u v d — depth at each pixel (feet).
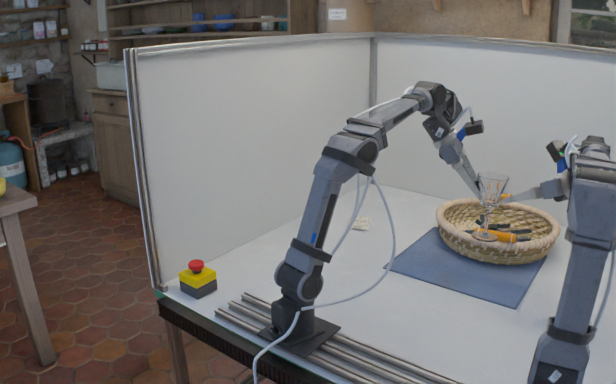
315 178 3.143
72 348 6.790
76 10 14.263
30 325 6.079
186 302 3.861
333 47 5.329
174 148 3.944
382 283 4.095
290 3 8.257
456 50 5.301
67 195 13.155
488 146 5.394
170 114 3.837
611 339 3.141
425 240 4.828
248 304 3.822
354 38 5.611
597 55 4.341
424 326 3.491
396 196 6.047
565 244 4.643
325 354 3.215
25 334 7.048
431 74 5.583
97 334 7.154
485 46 5.075
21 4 13.041
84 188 13.690
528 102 4.955
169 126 3.856
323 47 5.190
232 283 4.143
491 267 4.256
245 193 4.726
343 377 2.967
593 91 4.474
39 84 13.264
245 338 3.423
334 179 3.069
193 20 10.252
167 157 3.907
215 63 4.082
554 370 2.154
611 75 4.308
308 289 3.101
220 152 4.356
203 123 4.128
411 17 7.855
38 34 13.719
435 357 3.149
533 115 4.960
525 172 5.195
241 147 4.550
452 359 3.117
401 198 5.978
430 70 5.576
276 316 3.205
